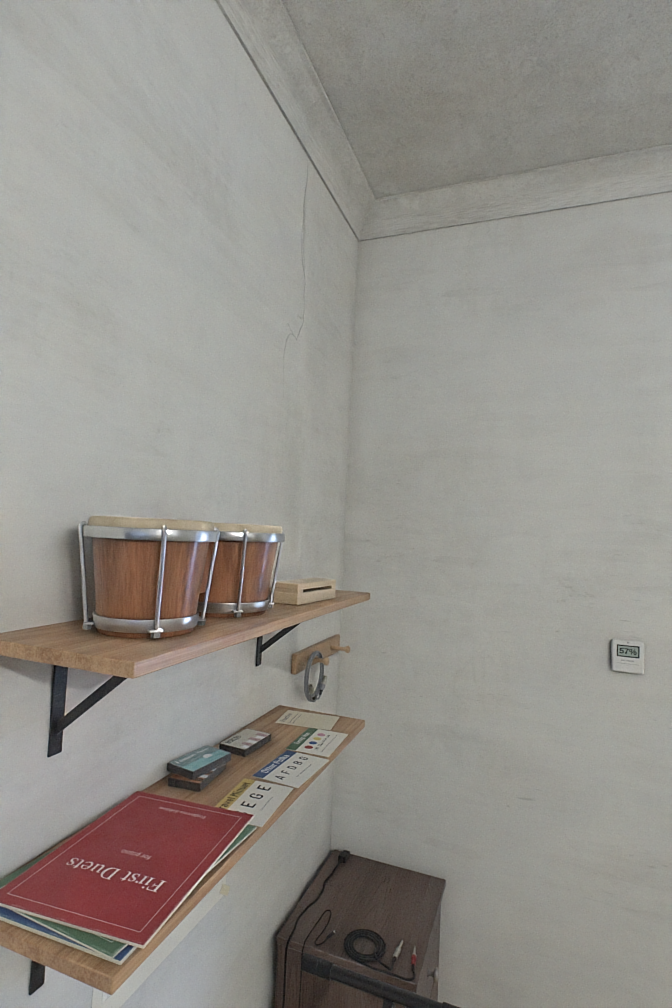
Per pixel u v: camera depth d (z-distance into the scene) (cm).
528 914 171.5
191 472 112.5
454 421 191.3
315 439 174.3
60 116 80.3
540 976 169.1
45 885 70.6
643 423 170.0
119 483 93.3
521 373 184.3
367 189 191.4
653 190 172.8
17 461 74.9
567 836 169.2
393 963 142.1
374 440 201.5
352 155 174.8
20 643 67.0
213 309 118.7
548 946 168.9
